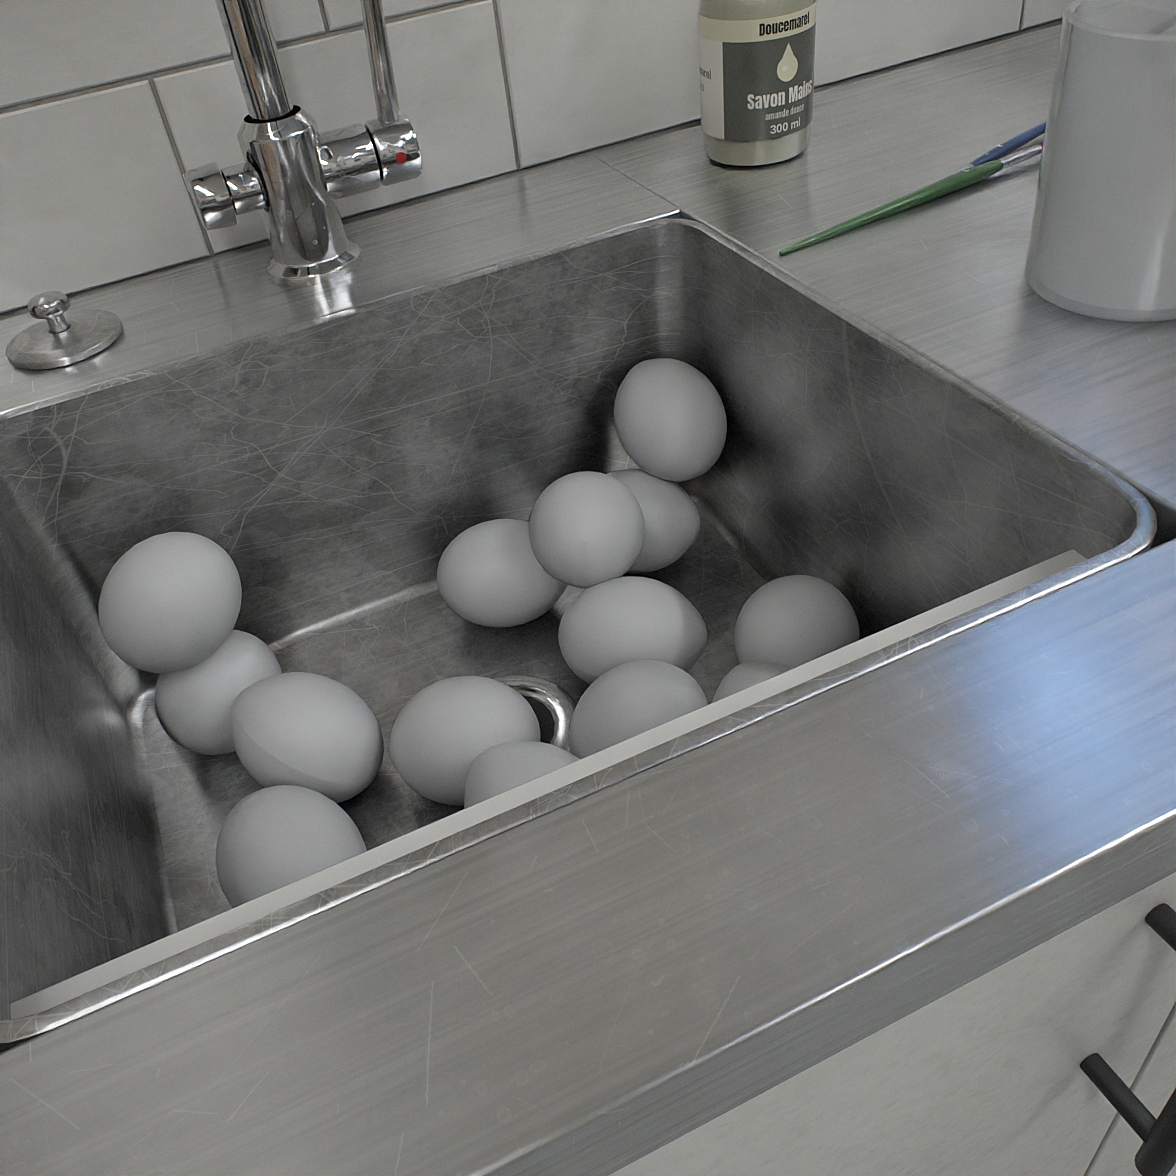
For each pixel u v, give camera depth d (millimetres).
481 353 586
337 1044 243
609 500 540
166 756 576
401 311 553
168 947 308
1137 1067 472
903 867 260
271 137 530
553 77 645
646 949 252
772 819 276
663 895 262
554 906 264
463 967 254
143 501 553
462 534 600
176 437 541
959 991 326
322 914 270
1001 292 475
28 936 333
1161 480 361
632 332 618
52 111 550
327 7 574
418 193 653
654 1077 229
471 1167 219
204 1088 239
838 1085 330
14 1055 251
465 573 584
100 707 547
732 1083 244
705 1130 306
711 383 605
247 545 592
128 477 543
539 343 597
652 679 474
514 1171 223
